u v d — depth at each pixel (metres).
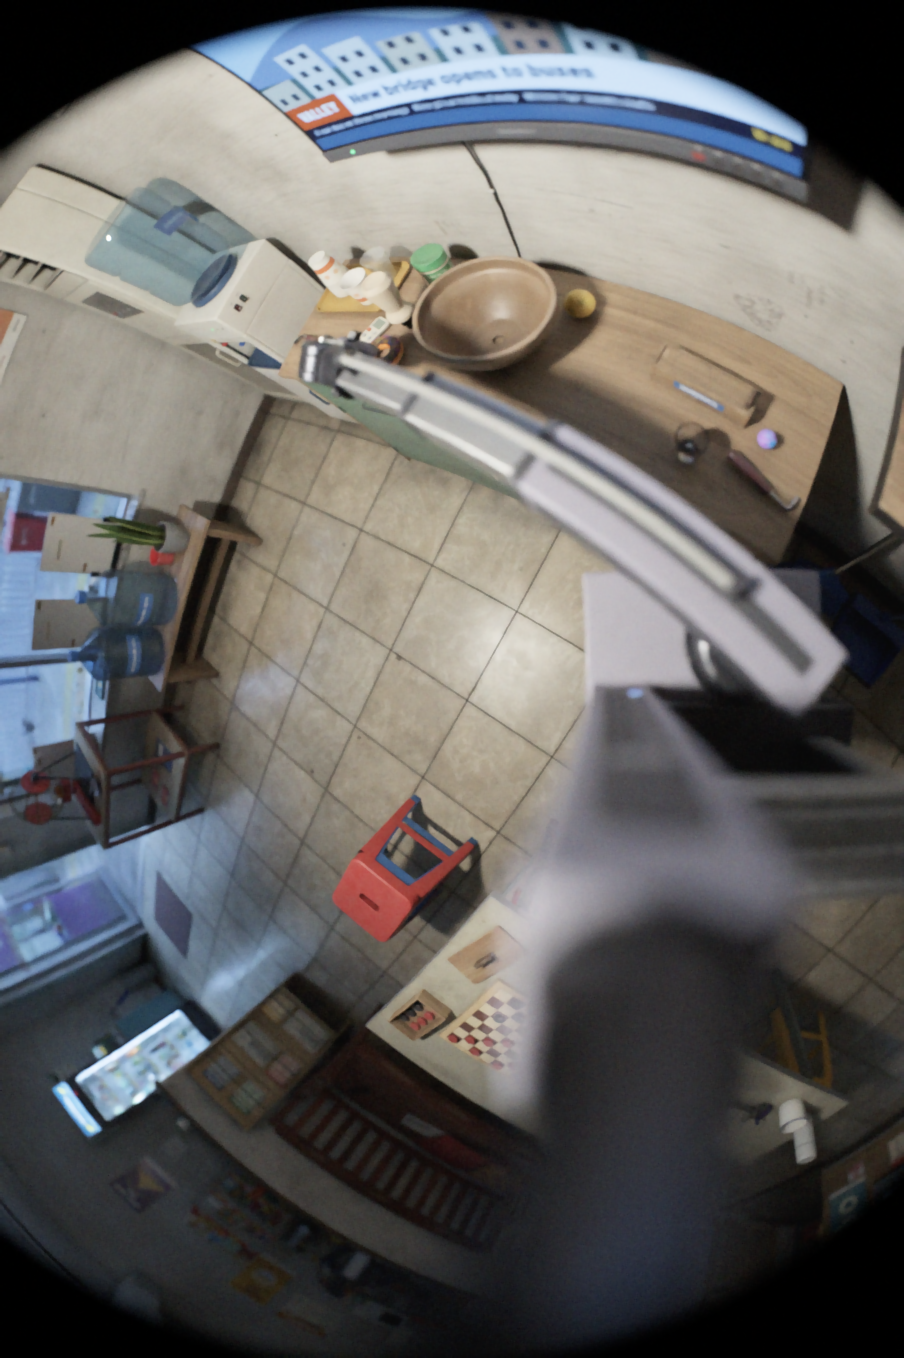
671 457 0.570
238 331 0.874
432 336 0.641
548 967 0.089
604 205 0.348
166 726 2.244
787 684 0.312
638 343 0.548
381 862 1.373
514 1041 0.102
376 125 0.229
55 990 2.568
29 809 1.604
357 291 0.711
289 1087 1.698
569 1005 0.066
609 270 0.513
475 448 0.434
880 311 0.182
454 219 0.530
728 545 0.324
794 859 0.249
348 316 0.806
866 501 0.598
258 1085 1.674
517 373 0.662
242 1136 1.406
